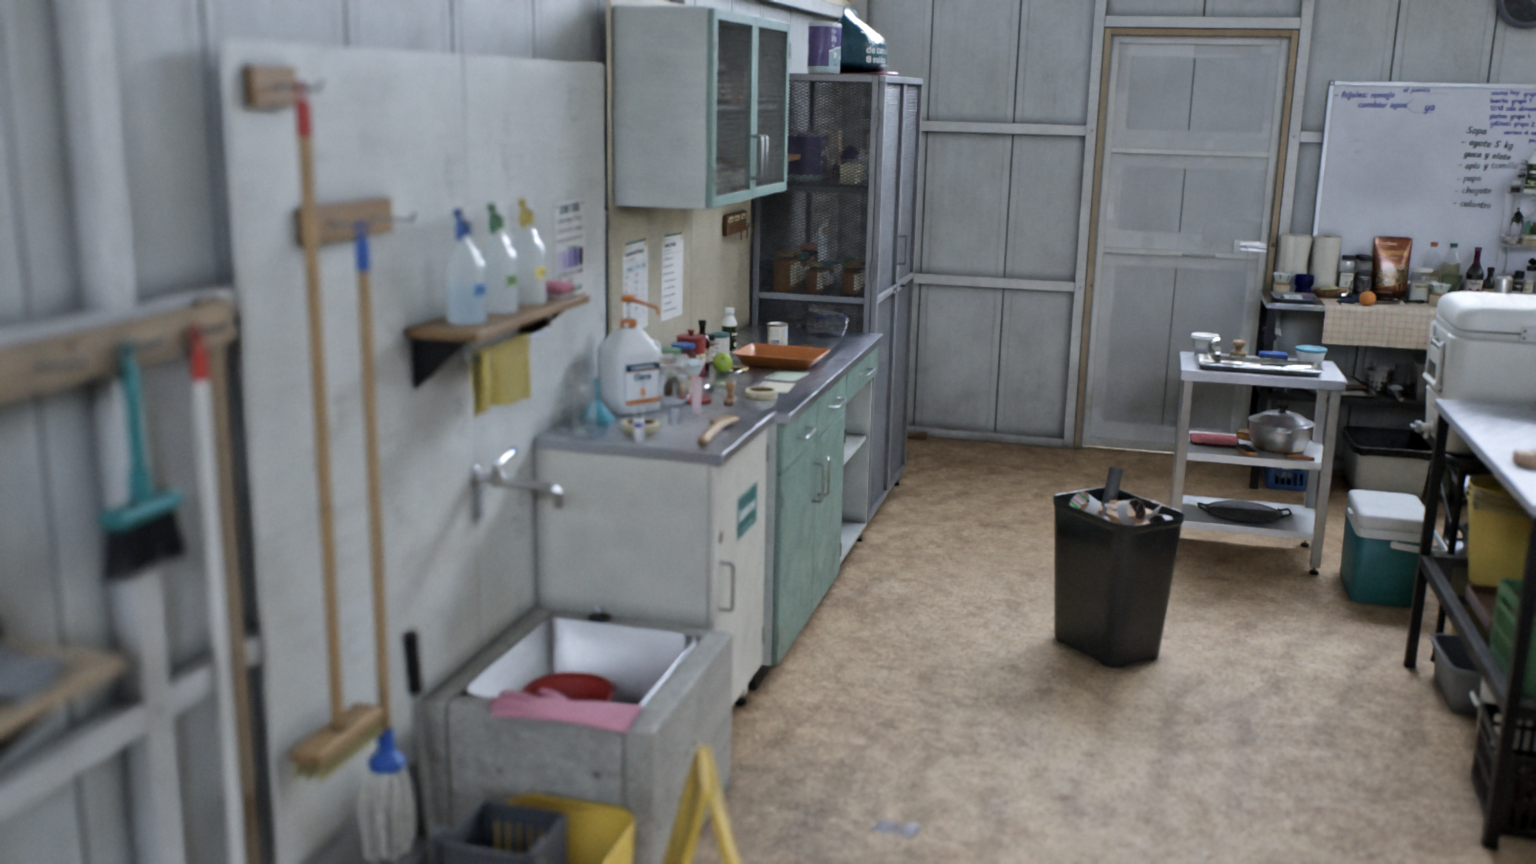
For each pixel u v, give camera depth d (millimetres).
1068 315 7265
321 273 2658
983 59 7087
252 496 2519
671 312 4672
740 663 3961
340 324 2736
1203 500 5857
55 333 2034
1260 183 6905
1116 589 4463
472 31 3295
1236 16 6744
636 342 3921
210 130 2413
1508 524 4112
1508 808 3542
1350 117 6658
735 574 3831
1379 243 6694
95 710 2250
